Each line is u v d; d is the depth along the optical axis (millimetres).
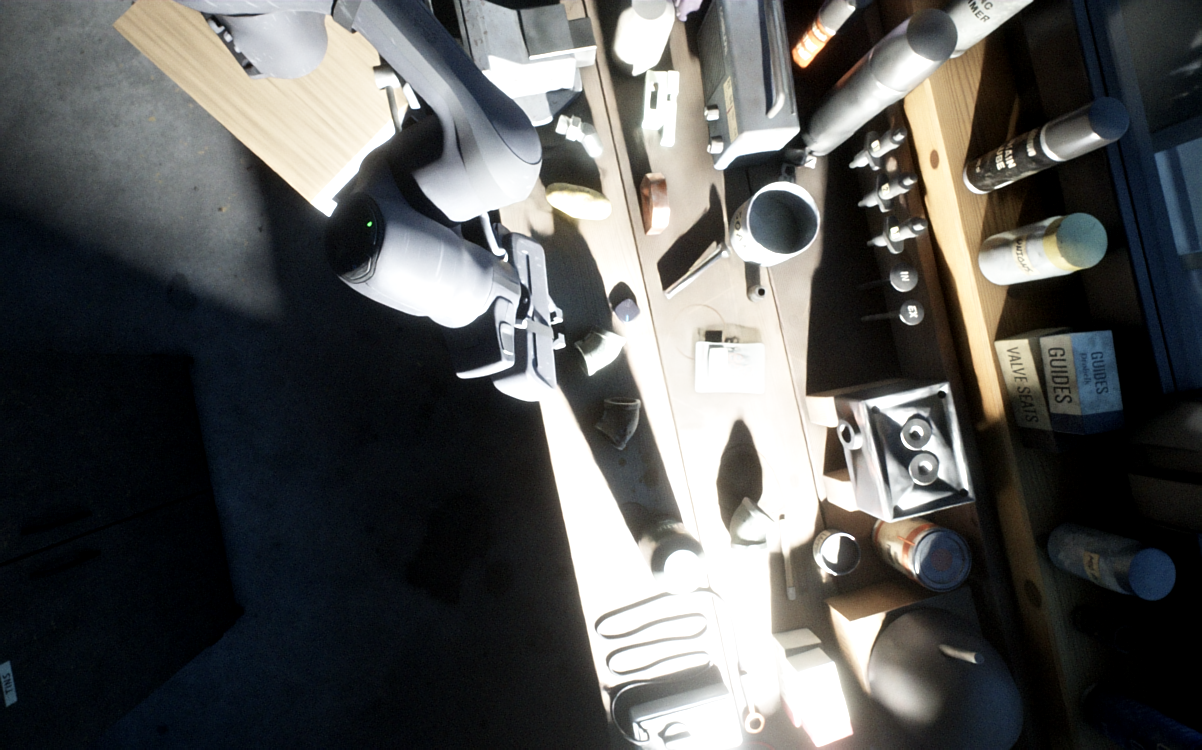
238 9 374
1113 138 558
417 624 1613
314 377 1616
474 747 1613
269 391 1605
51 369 1103
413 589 1616
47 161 1581
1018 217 725
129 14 921
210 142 1617
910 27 596
